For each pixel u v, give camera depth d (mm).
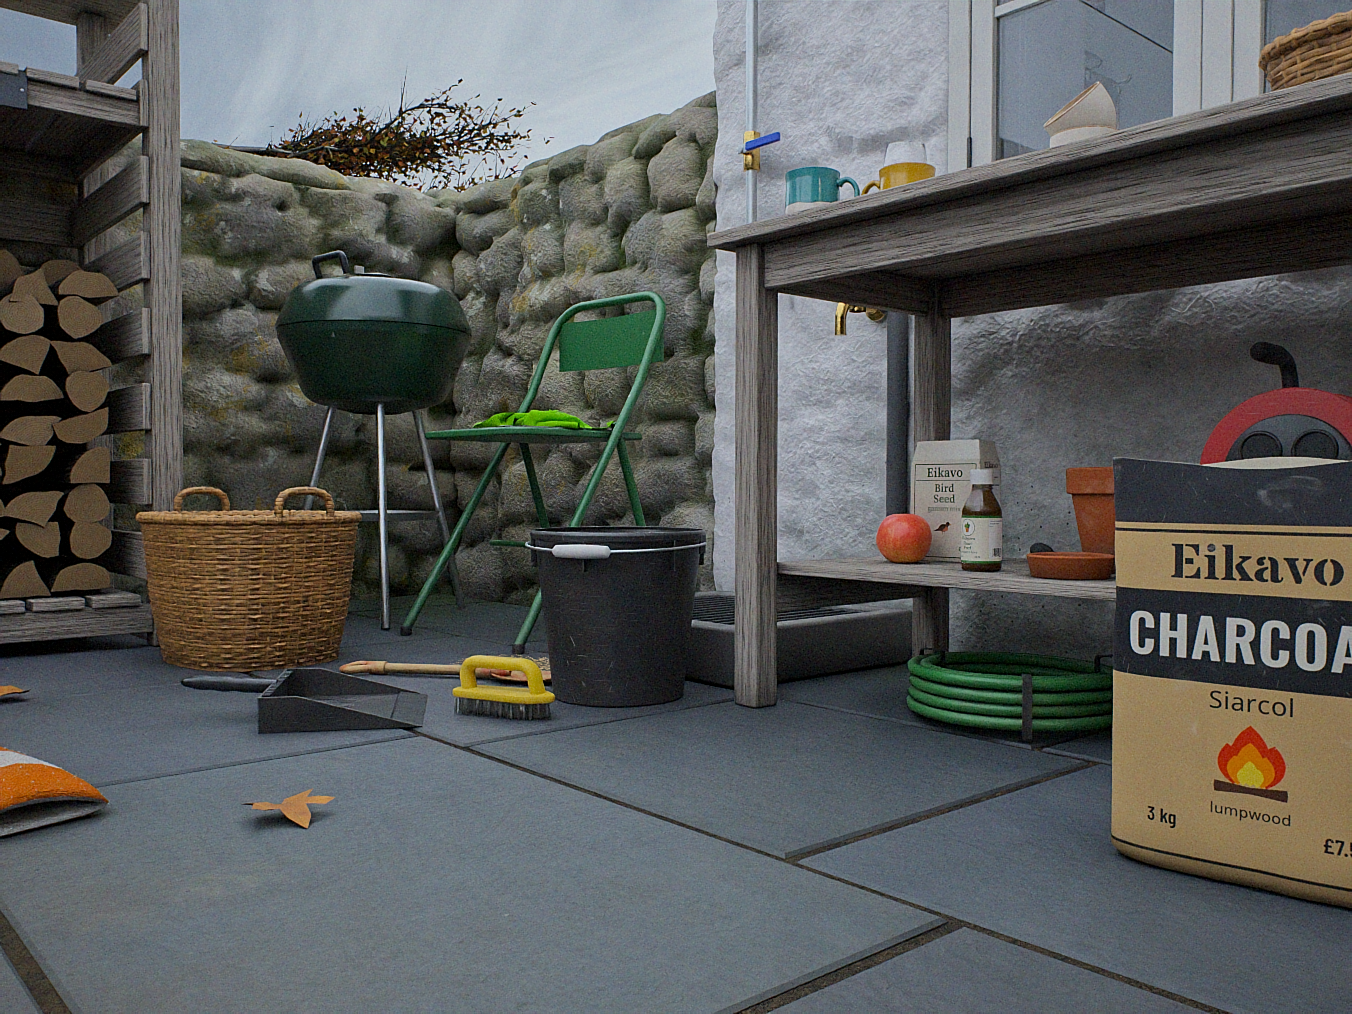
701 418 2625
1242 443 1300
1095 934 837
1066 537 1899
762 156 2429
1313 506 890
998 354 1999
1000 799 1198
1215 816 942
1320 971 774
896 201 1437
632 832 1079
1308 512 892
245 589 1986
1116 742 1006
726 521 2545
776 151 2397
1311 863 895
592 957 793
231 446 3061
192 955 796
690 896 910
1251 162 1145
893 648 2091
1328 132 1090
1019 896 915
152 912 875
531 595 3156
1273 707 911
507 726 1558
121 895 911
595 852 1019
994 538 1520
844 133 2254
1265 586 916
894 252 1489
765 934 833
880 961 797
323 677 1757
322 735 1500
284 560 2013
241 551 1974
